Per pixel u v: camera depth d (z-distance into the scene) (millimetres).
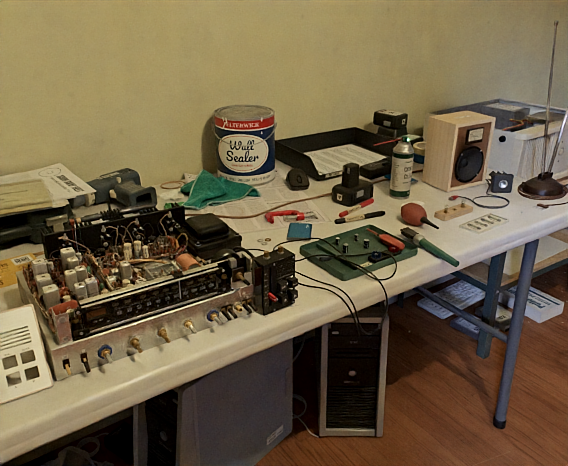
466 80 2229
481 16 2153
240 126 1504
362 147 1898
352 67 1881
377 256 1155
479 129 1499
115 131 1497
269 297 977
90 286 904
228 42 1596
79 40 1378
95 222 1349
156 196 1416
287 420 1707
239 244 1088
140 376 849
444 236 1289
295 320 994
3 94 1326
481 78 2276
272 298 970
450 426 1787
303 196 1510
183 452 1370
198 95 1596
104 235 1071
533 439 1751
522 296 1593
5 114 1342
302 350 2118
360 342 1624
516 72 2389
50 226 1234
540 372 2030
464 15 2100
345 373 1663
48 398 809
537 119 2069
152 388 863
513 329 1641
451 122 1478
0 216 1160
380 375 1641
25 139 1383
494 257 1937
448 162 1509
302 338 2167
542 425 1803
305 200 1480
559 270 2699
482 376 2002
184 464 1385
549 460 1682
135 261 1024
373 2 1842
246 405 1523
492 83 2326
